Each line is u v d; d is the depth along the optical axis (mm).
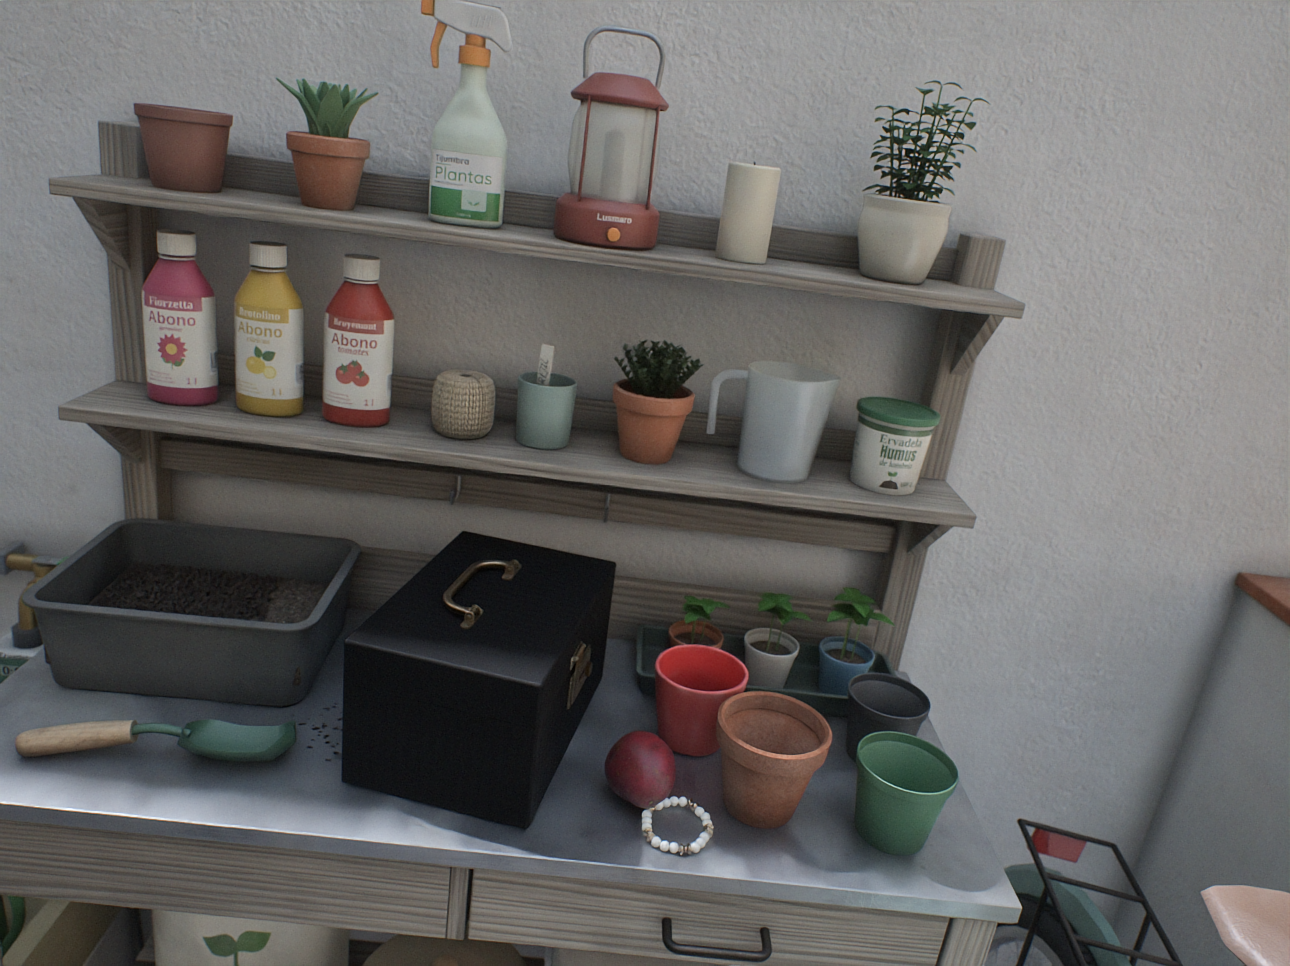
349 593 1292
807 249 1162
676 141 1146
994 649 1386
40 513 1317
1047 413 1262
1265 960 781
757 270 1038
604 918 945
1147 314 1217
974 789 1472
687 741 1069
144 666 1040
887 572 1293
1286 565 1338
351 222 1021
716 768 1068
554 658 923
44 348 1236
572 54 1113
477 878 928
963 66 1116
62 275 1204
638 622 1306
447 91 1127
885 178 1160
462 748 917
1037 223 1178
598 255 1033
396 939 1265
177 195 1012
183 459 1242
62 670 1040
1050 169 1156
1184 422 1266
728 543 1329
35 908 1439
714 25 1102
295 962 1282
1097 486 1298
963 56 1113
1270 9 1094
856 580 1348
